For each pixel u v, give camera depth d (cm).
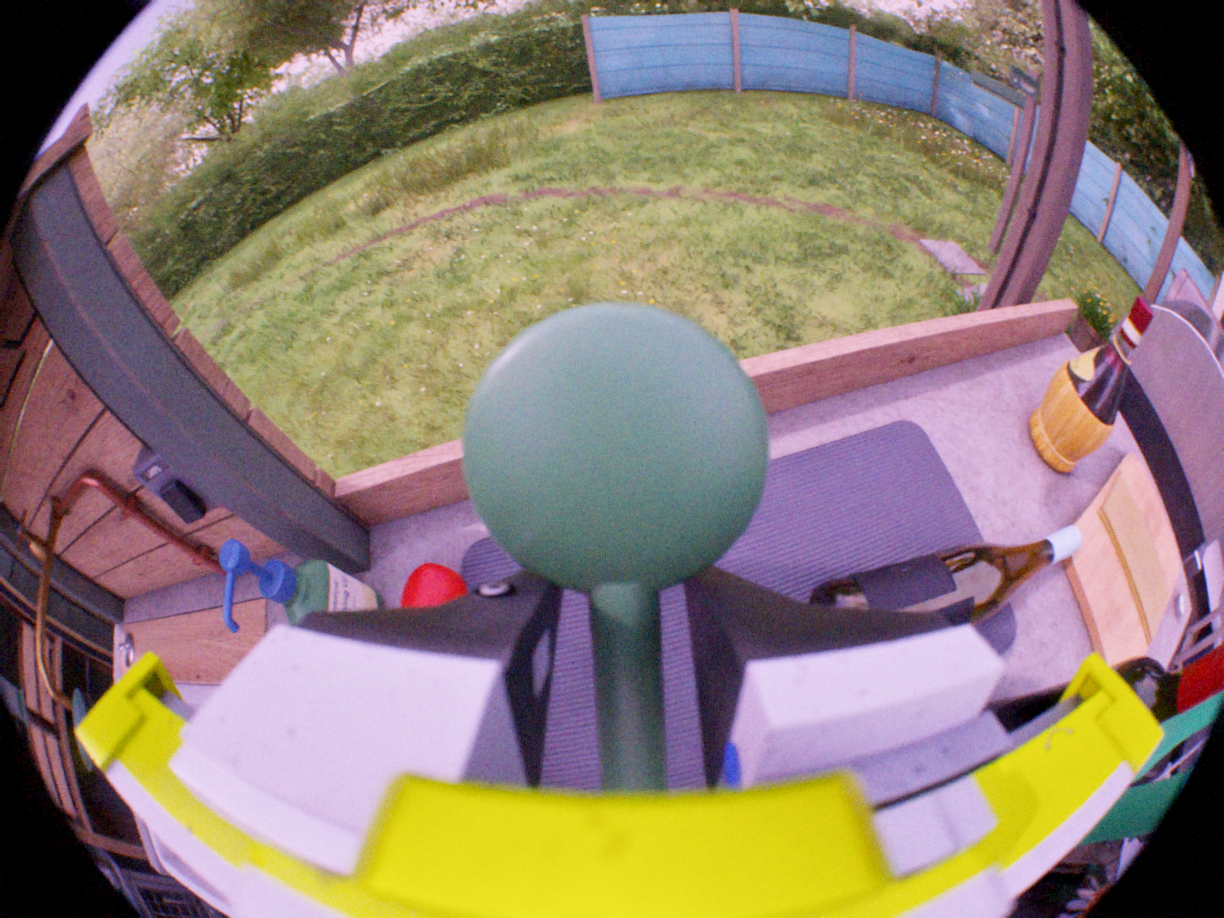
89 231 7.5
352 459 209.6
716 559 8.8
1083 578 26.3
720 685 6.3
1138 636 19.1
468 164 407.0
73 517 23.1
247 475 25.9
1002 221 223.9
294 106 472.8
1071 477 34.2
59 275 5.8
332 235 401.7
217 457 22.7
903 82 486.6
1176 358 21.0
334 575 32.0
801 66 496.4
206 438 21.7
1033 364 43.8
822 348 39.7
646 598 8.9
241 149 465.5
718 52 480.4
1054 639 26.0
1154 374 28.3
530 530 8.4
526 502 8.1
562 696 32.7
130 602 41.9
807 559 36.0
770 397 42.4
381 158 585.0
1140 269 210.4
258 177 508.7
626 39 452.6
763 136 393.3
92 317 9.9
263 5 260.2
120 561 33.8
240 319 345.5
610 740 9.2
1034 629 27.4
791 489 39.6
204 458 21.9
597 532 8.3
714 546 8.6
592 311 7.3
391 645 5.5
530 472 7.9
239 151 482.5
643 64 495.2
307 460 35.0
